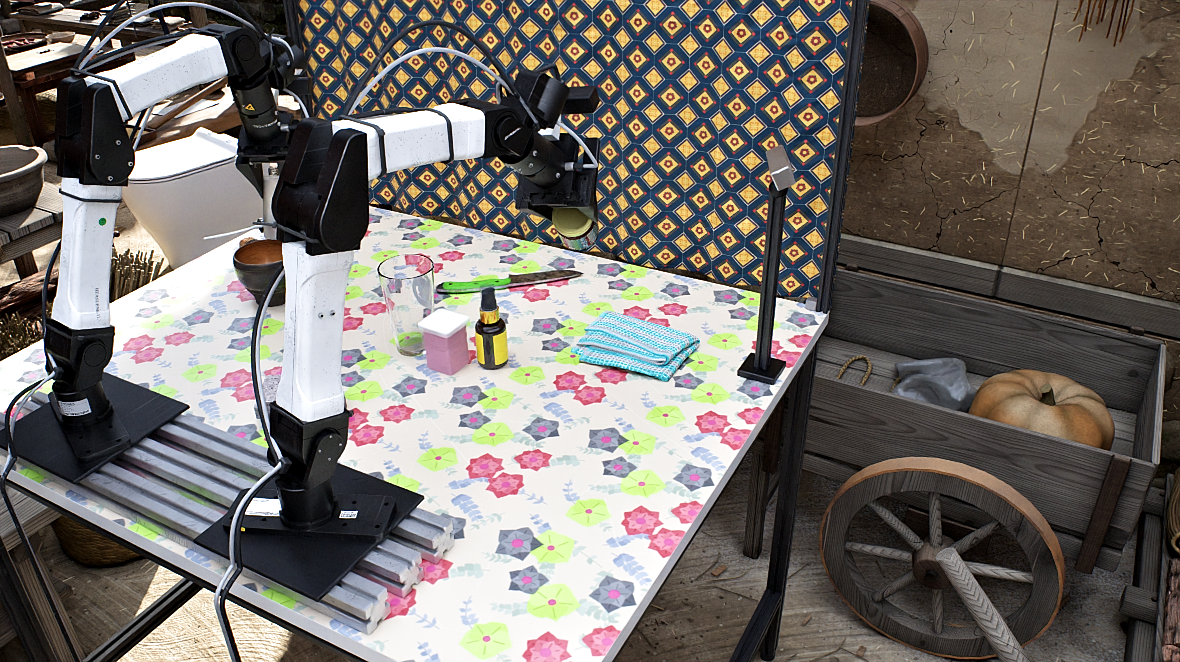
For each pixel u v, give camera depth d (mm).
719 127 1612
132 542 1206
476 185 1912
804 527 2441
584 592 1091
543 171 1233
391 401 1431
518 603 1078
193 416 1405
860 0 1372
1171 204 2137
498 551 1152
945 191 2395
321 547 1095
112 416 1310
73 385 1245
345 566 1068
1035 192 2283
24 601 1640
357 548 1093
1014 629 1932
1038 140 2225
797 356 1521
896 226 2504
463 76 1812
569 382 1468
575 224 1347
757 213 1662
